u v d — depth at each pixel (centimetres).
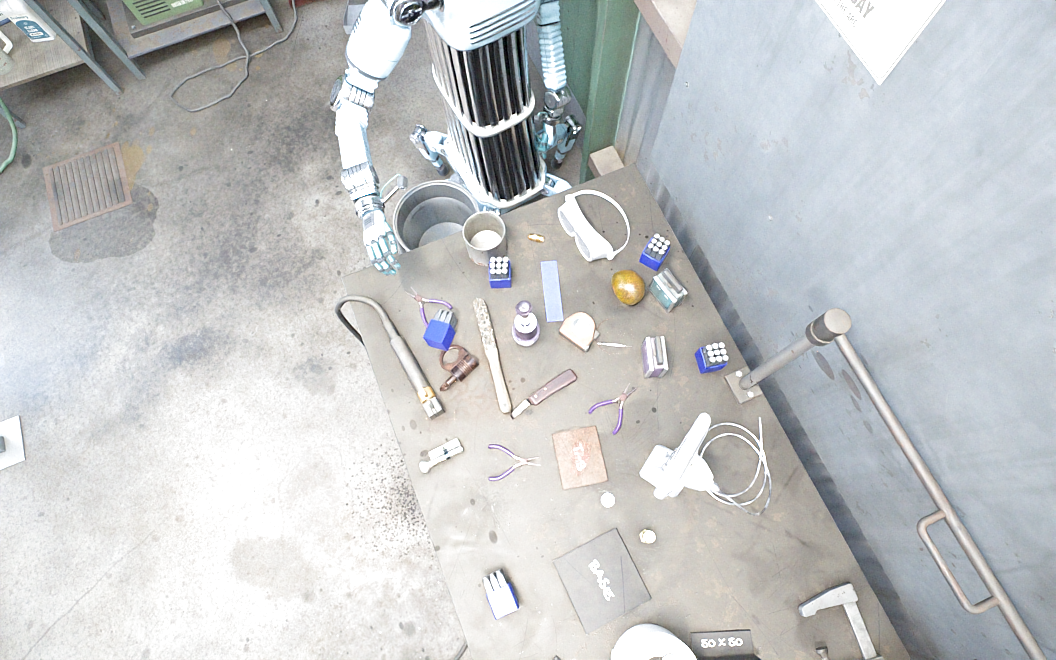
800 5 88.3
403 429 130.2
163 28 261.7
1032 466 80.5
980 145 69.9
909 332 92.9
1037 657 75.5
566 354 134.6
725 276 145.8
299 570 202.3
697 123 130.3
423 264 142.6
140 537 207.1
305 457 214.3
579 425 129.5
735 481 124.9
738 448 127.0
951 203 76.7
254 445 216.1
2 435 219.0
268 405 220.7
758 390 129.6
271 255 240.1
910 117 77.6
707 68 118.3
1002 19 62.2
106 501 211.2
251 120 261.2
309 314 231.6
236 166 253.9
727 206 131.8
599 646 115.8
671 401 130.6
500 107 178.8
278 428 217.8
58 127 262.8
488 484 126.1
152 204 249.1
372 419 218.0
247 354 227.2
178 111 263.8
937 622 116.3
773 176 111.2
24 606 201.0
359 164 127.6
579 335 132.1
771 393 175.6
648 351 126.5
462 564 121.2
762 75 102.9
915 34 72.3
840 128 90.2
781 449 126.7
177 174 253.4
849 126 88.3
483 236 144.1
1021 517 85.8
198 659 194.5
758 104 107.1
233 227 244.6
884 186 86.3
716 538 121.5
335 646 194.6
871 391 86.9
